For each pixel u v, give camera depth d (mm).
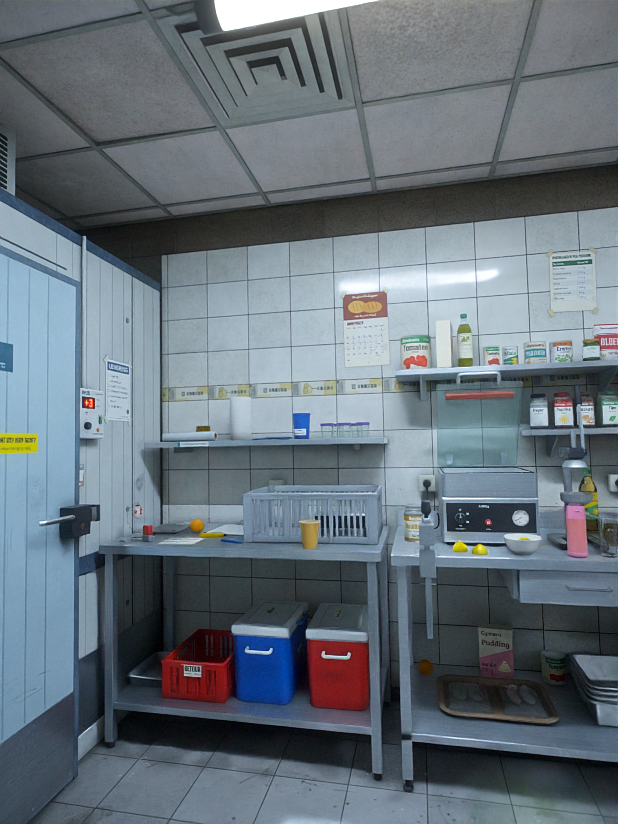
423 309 2717
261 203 2907
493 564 1903
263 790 1982
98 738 2325
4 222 1894
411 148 2388
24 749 1804
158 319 3005
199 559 2914
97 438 2331
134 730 2419
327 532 2261
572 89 2006
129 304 2705
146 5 1584
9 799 1733
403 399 2715
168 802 1926
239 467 2891
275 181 2664
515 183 2658
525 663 2522
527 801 1894
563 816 1815
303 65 1824
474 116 2163
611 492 2480
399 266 2757
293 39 1708
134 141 2281
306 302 2857
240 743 2297
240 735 2360
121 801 1937
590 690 1988
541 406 2423
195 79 1900
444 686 2306
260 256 2929
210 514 2914
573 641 2482
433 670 2496
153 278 3081
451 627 2605
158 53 1779
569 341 2405
